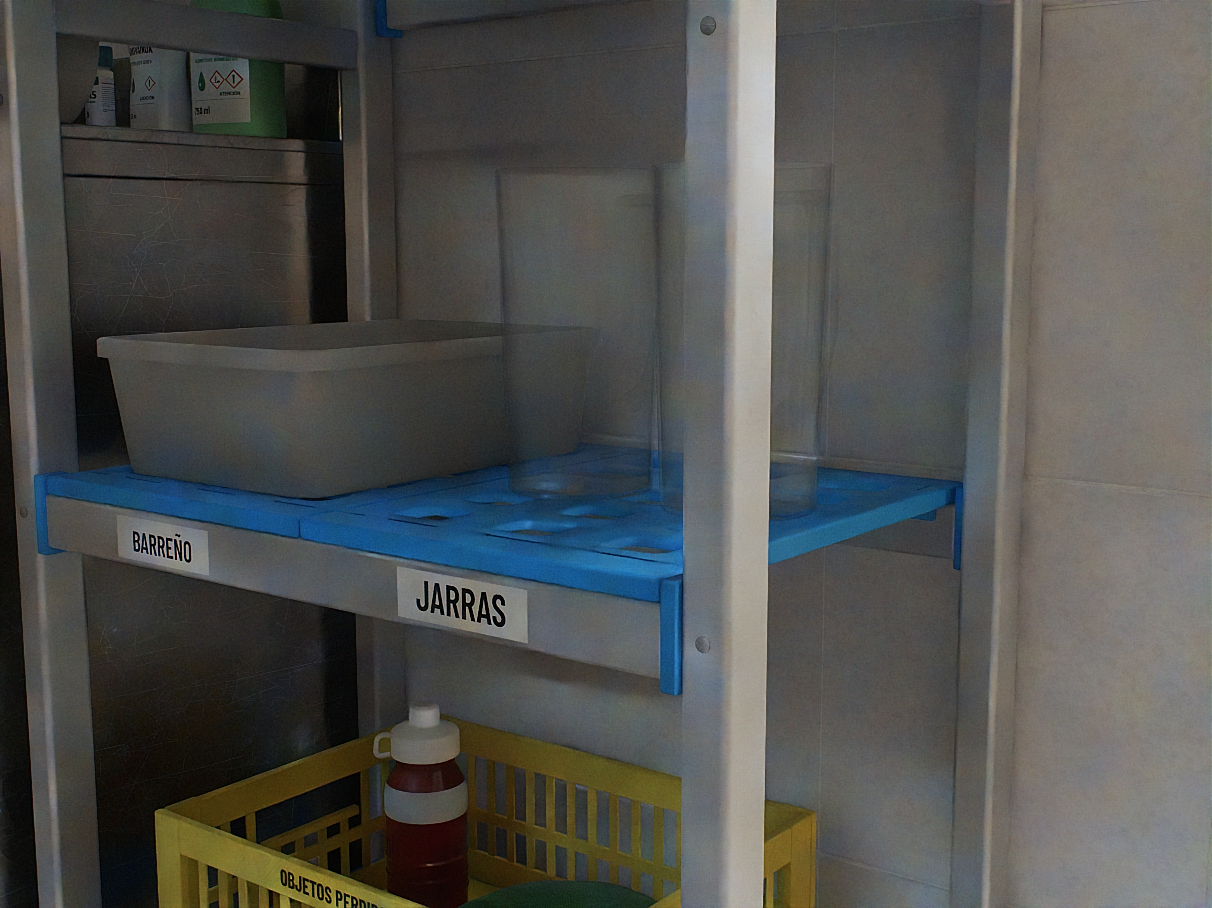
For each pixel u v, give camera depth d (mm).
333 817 1254
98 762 1217
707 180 707
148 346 1028
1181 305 954
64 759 1131
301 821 1402
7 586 1139
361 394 989
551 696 1321
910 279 1066
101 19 1109
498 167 1288
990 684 1016
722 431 718
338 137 1371
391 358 996
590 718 1297
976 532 1009
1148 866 1009
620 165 1209
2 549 1133
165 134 1217
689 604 742
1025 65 963
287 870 1027
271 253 1315
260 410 979
